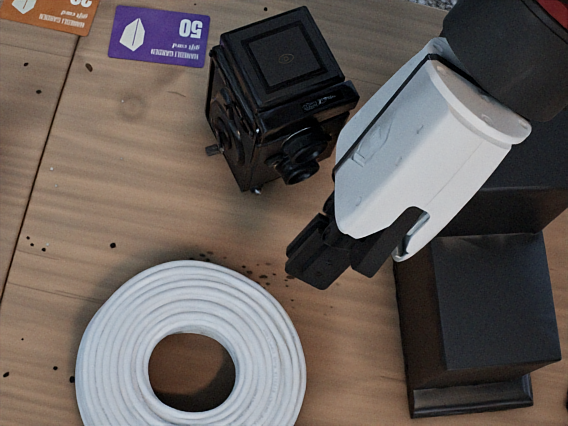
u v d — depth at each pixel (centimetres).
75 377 66.7
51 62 77.2
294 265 57.1
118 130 76.0
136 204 74.1
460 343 61.9
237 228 74.6
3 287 70.7
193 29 79.9
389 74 81.1
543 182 55.8
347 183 51.4
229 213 74.9
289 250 58.3
